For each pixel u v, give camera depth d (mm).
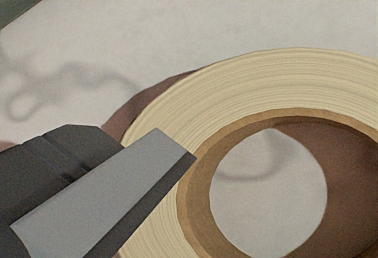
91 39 136
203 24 128
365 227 113
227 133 104
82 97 135
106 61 134
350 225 114
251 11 125
